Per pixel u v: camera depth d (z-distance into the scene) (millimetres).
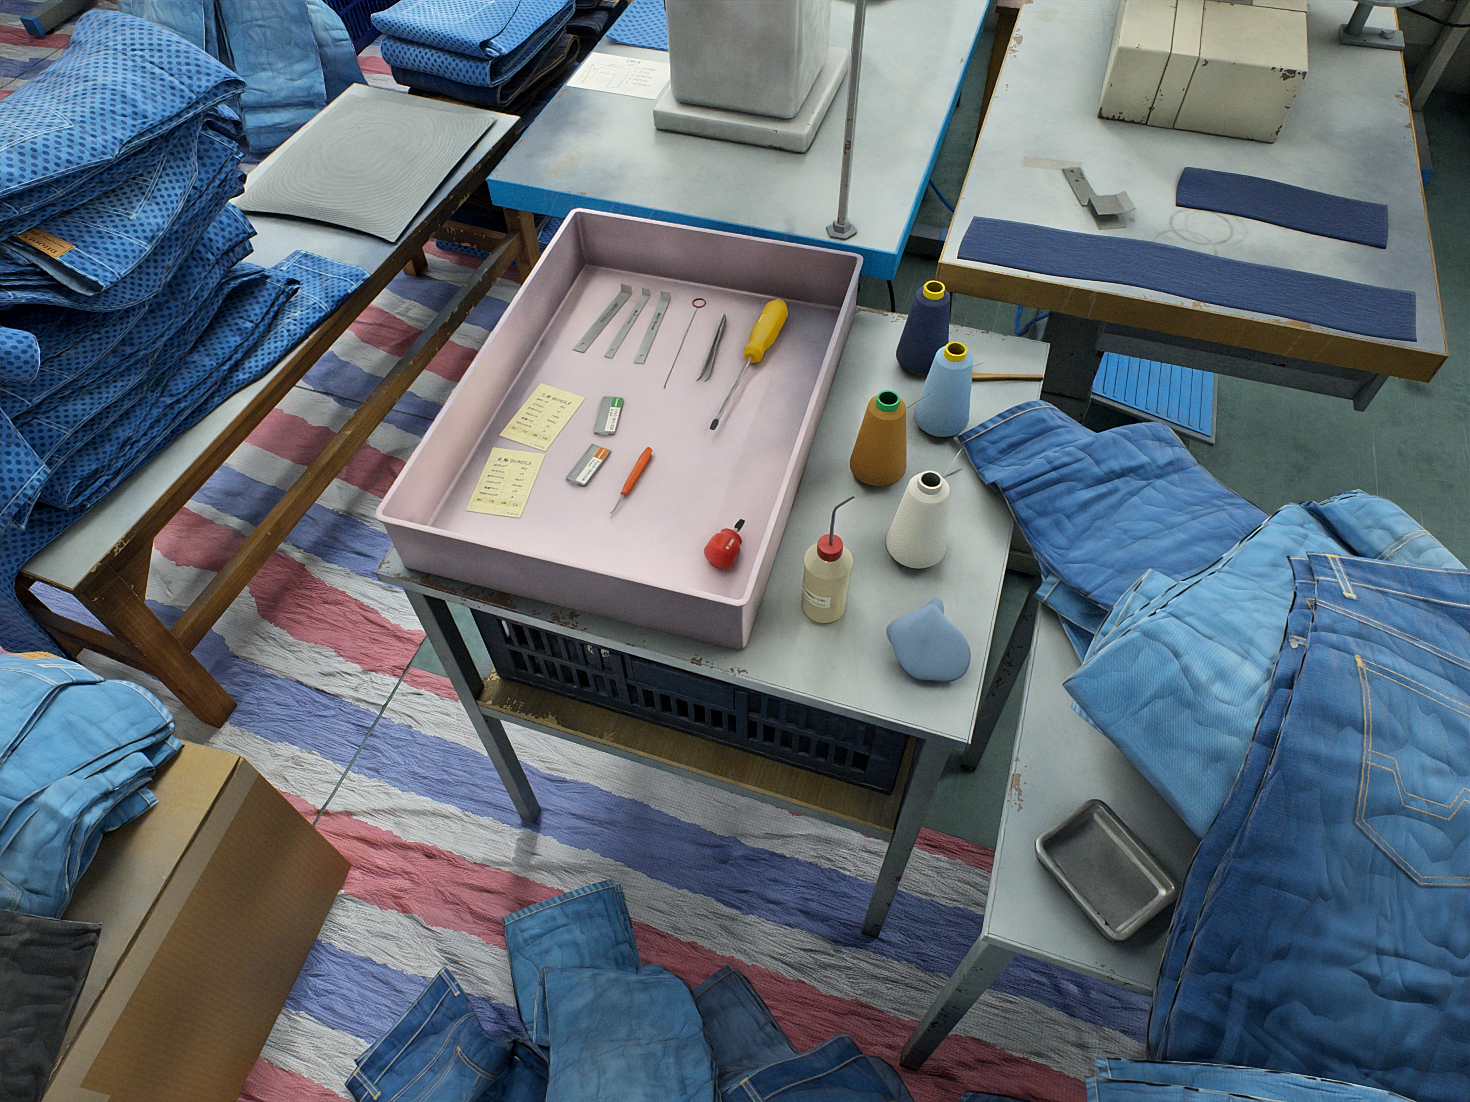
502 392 1108
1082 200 1216
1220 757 701
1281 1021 684
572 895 1451
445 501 1024
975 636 915
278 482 1973
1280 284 1113
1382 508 877
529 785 1462
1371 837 689
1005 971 1386
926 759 926
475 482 1039
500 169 1292
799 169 1275
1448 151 2574
